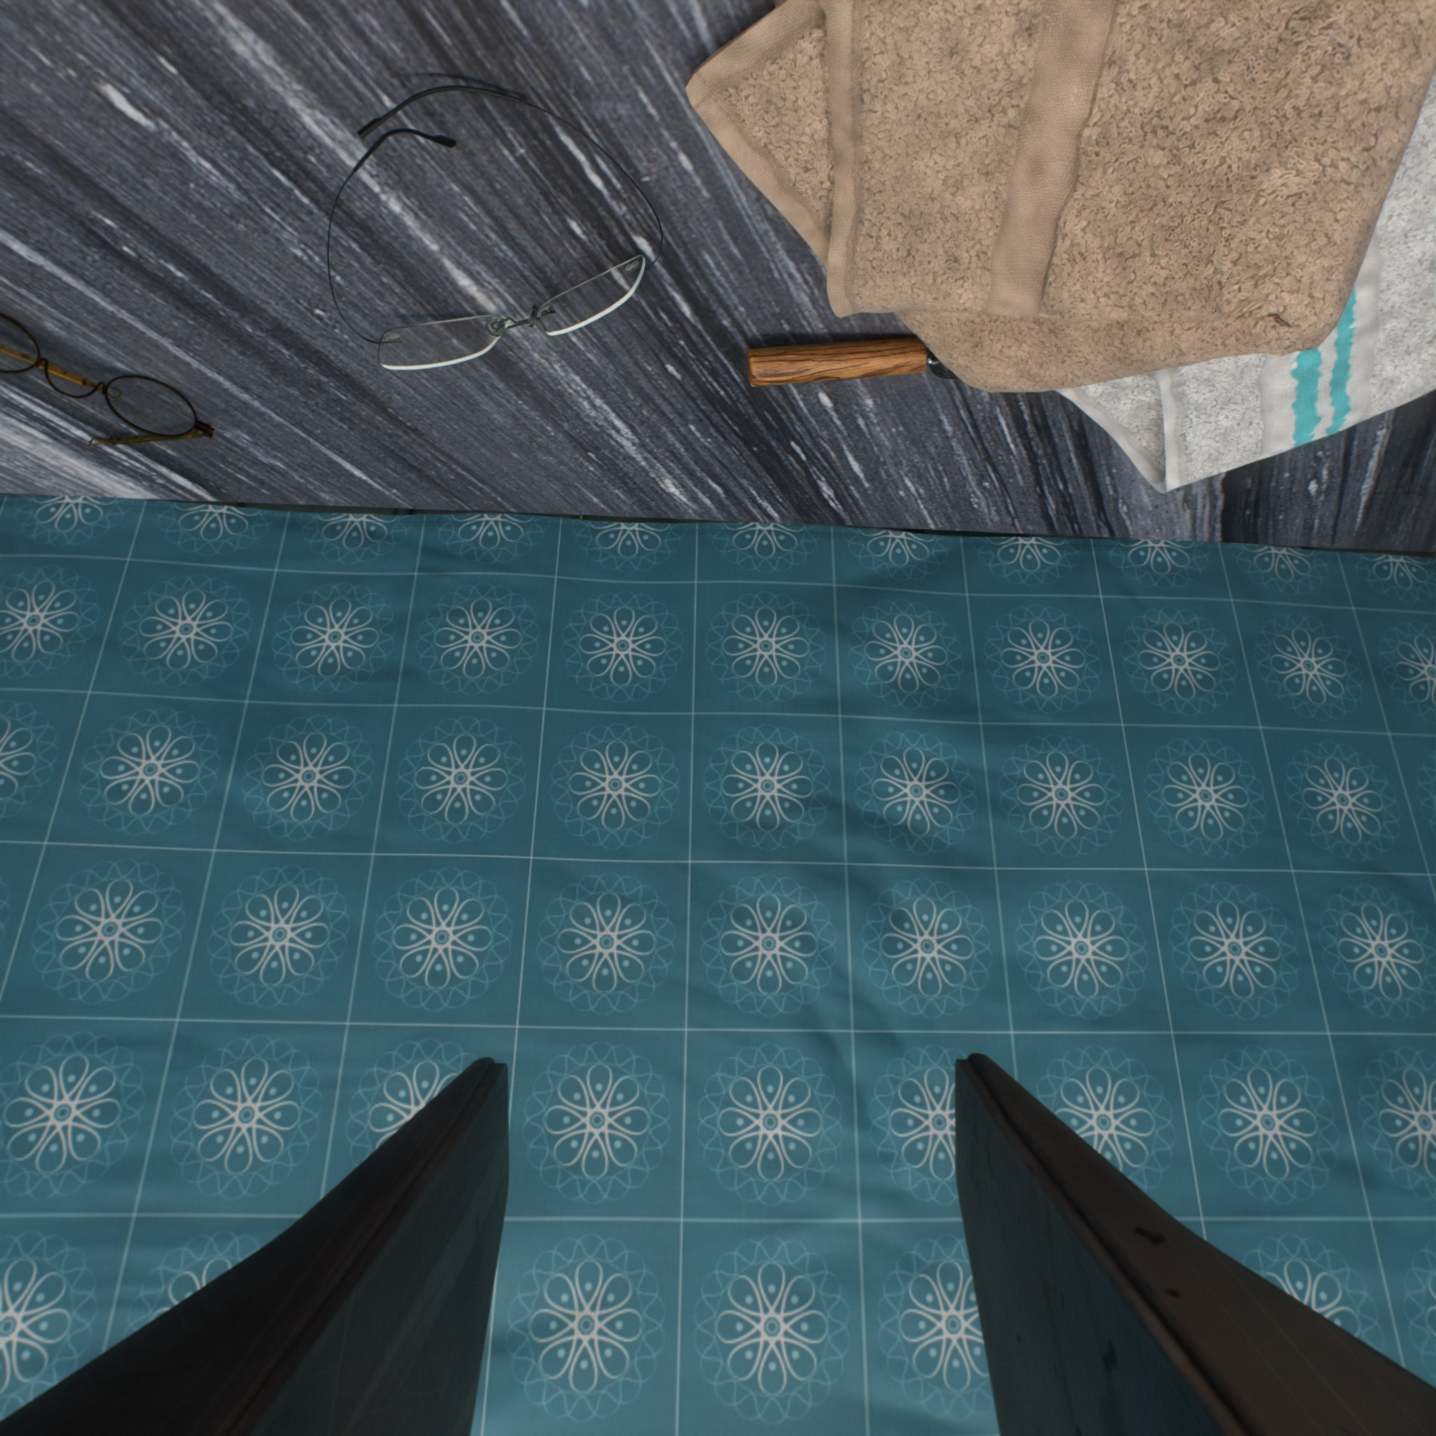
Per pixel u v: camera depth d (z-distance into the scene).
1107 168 0.265
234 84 0.312
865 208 0.313
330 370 0.440
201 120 0.324
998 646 0.542
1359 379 0.339
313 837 0.478
